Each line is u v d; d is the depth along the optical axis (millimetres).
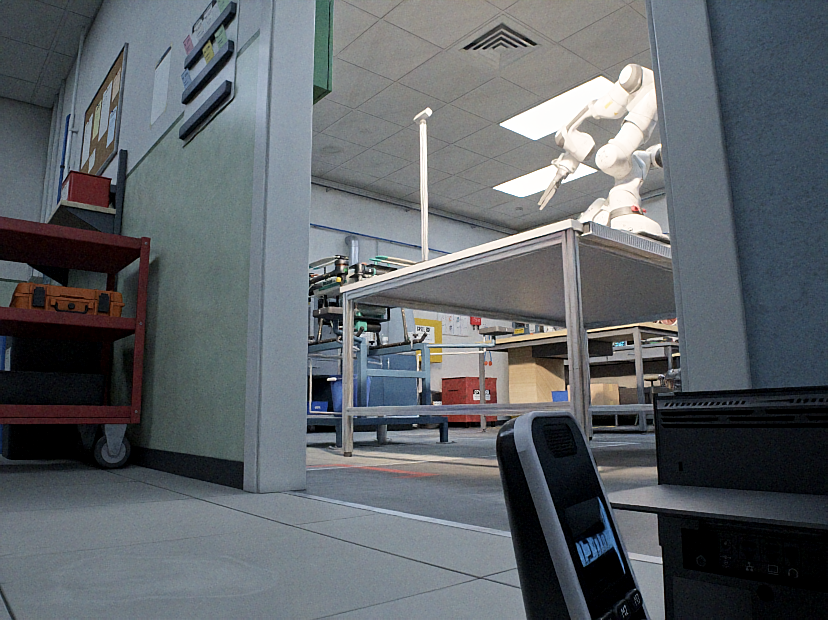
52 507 1222
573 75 4969
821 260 593
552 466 213
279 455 1511
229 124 1866
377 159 6631
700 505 350
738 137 669
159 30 2669
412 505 1266
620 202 2318
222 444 1669
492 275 2530
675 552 442
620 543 233
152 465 2112
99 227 2745
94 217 2736
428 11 4147
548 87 5159
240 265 1689
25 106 5203
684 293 691
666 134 727
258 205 1608
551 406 1888
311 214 6979
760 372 629
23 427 2494
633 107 2313
